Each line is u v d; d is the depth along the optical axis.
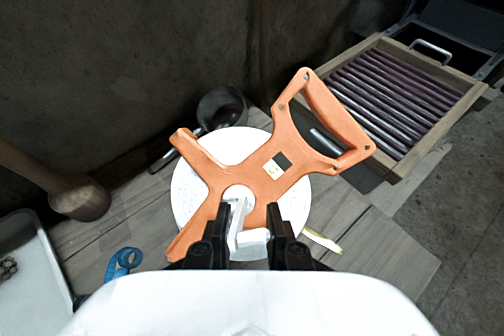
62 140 0.439
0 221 0.422
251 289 0.064
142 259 0.424
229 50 0.561
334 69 0.677
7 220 0.426
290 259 0.096
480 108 0.711
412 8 0.873
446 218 1.289
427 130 0.580
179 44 0.463
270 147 0.183
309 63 0.863
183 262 0.094
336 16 0.768
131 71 0.436
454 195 1.363
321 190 0.501
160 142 0.569
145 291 0.064
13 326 0.368
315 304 0.059
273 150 0.183
